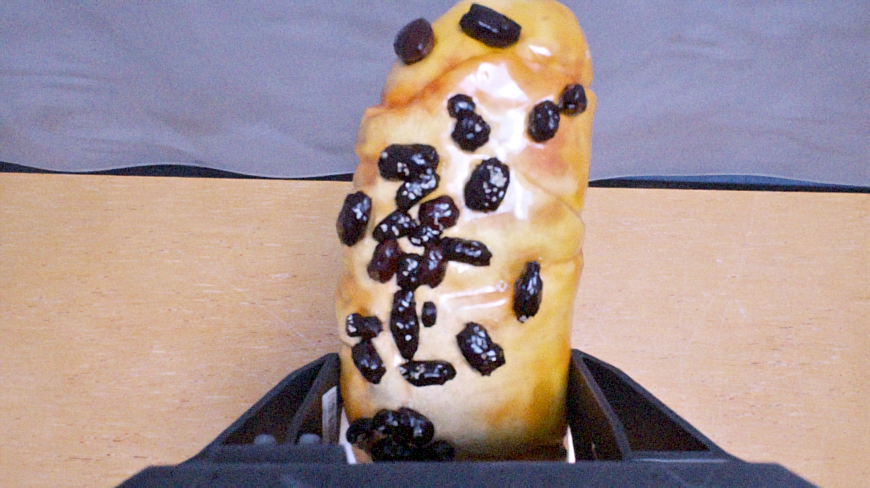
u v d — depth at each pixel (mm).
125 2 229
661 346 329
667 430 117
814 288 343
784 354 327
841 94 288
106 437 311
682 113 304
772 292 343
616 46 241
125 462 306
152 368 327
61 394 322
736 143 336
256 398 319
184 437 311
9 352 332
